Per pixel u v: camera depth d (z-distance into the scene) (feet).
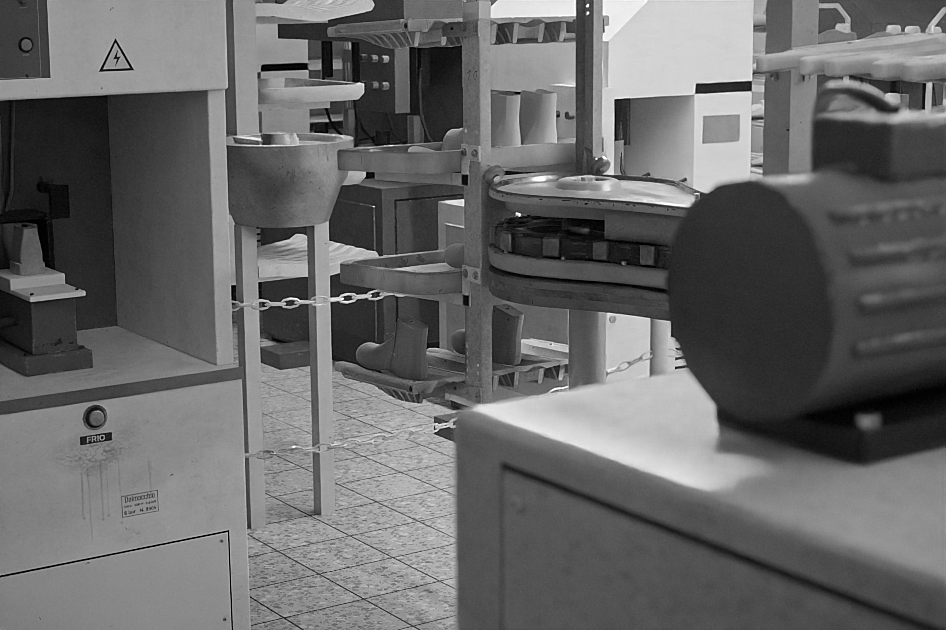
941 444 3.060
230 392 12.127
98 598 11.780
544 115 14.306
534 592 3.208
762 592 2.689
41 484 11.427
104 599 11.807
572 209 12.584
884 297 2.879
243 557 12.393
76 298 13.389
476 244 13.457
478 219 13.395
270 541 17.228
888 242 2.919
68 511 11.567
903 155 3.025
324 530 17.565
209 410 12.055
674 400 3.435
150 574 11.978
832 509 2.722
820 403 2.962
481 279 13.466
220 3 11.694
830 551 2.576
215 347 12.174
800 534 2.632
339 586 15.934
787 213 2.887
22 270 12.186
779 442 3.118
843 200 2.938
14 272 12.265
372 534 17.428
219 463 12.164
